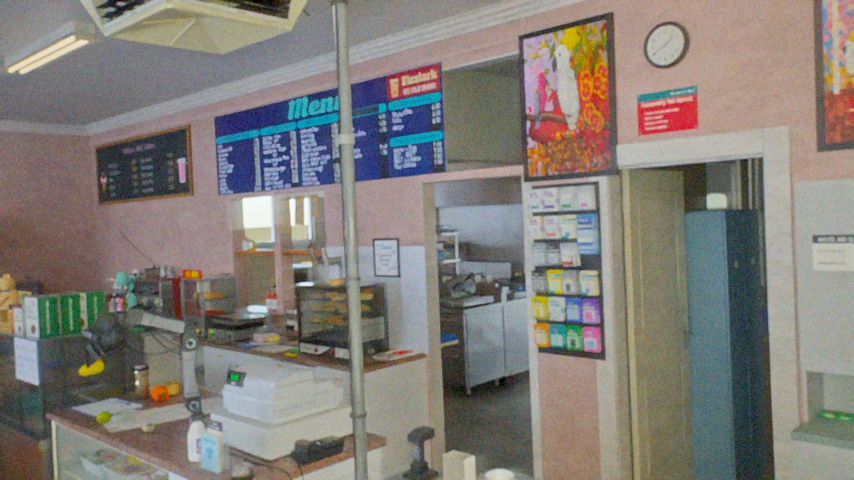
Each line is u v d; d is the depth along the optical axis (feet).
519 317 25.458
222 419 9.293
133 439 9.760
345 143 8.433
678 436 14.734
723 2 11.309
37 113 24.649
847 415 10.089
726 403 14.846
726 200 19.250
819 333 9.784
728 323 14.744
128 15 10.241
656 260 14.097
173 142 23.585
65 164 27.647
